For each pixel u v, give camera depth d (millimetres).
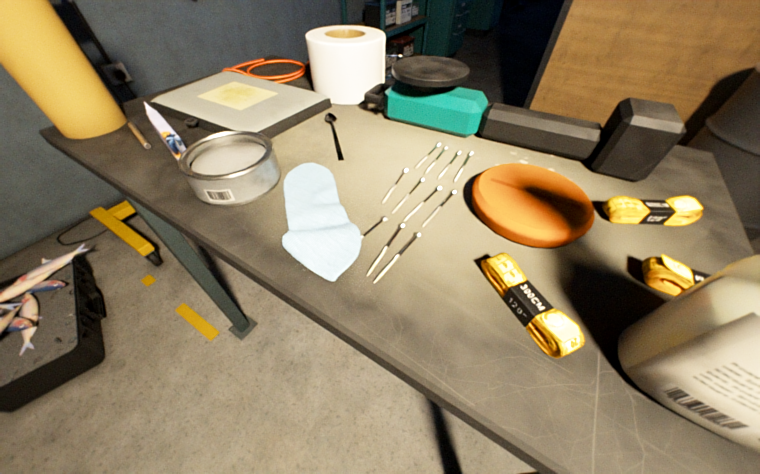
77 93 428
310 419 888
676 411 190
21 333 936
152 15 1440
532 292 239
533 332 230
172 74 1612
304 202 345
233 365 1000
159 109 524
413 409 908
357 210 342
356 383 961
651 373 190
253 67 717
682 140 1526
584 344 230
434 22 3125
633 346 203
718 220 332
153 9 1434
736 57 1260
